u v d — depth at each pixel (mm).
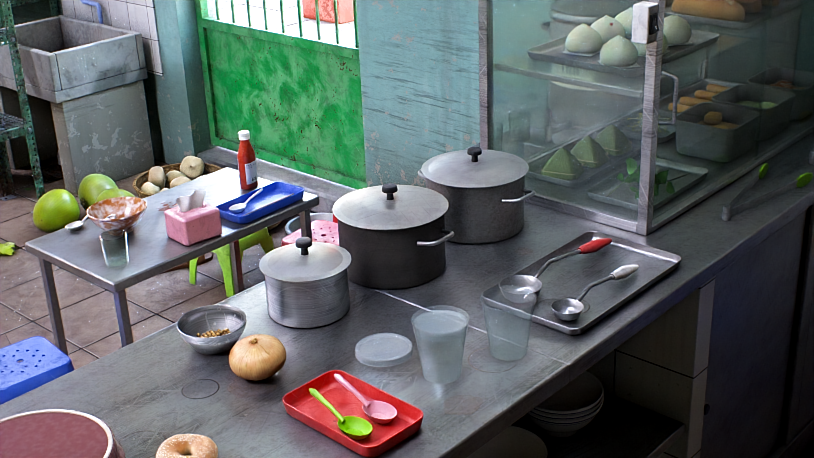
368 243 1975
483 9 2270
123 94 4913
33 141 4569
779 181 2419
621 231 2207
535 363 1753
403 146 4079
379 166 4203
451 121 3874
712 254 2094
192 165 4810
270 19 7443
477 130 3805
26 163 5229
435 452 1543
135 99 4967
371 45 4019
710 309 2157
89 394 1717
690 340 2153
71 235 3197
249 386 1722
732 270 2258
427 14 3786
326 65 4380
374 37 3995
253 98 4765
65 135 4762
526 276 1966
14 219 4633
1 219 4639
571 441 2187
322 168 4599
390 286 2001
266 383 1728
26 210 4721
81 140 4810
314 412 1644
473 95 3765
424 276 2014
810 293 2598
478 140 3818
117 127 4932
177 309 3828
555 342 1811
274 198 3397
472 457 2092
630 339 2254
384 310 1936
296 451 1558
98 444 1530
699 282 2038
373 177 4247
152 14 4866
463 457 1578
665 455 2293
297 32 7078
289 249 1933
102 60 4778
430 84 3884
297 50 4468
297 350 1819
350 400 1670
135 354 1827
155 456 1559
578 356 1768
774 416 2673
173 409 1669
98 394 1717
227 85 4860
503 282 1954
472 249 2155
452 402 1658
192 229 3080
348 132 4422
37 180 4628
